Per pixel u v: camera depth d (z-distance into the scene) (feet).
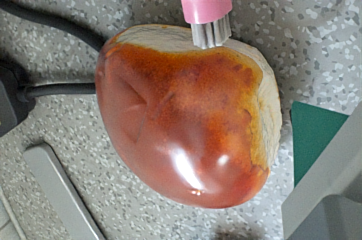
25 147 1.137
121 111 0.696
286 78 0.737
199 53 0.673
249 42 0.739
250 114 0.656
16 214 1.313
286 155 0.802
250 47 0.723
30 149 1.097
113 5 0.825
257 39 0.730
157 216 1.026
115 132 0.727
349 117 0.264
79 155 1.052
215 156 0.646
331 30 0.667
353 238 0.201
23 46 0.978
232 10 0.727
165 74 0.660
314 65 0.705
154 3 0.785
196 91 0.643
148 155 0.689
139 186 1.007
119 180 1.028
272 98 0.707
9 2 0.925
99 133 0.989
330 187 0.254
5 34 0.988
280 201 0.853
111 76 0.705
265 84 0.698
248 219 0.909
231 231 0.945
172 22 0.786
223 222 0.943
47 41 0.938
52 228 1.252
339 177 0.250
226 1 0.553
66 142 1.053
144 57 0.684
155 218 1.032
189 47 0.687
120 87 0.689
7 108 0.973
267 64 0.726
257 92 0.671
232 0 0.719
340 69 0.687
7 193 1.282
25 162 1.167
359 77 0.678
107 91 0.718
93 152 1.025
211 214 0.948
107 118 0.737
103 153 1.012
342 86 0.698
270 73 0.721
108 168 1.027
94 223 1.127
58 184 1.101
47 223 1.252
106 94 0.722
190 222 0.987
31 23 0.937
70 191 1.096
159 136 0.662
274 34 0.713
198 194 0.690
